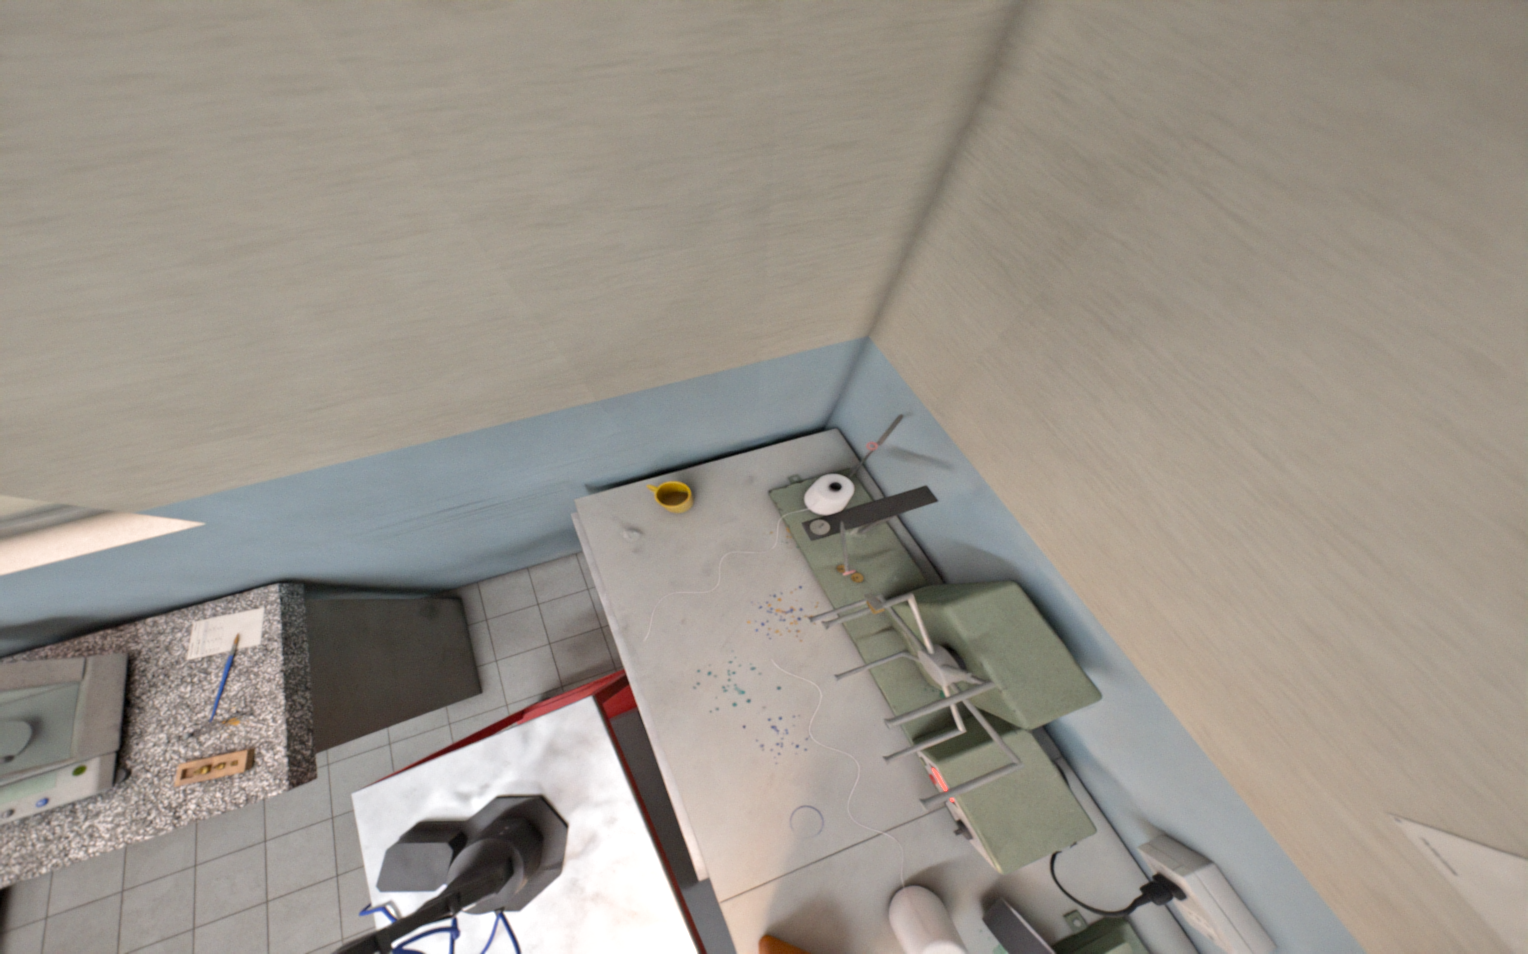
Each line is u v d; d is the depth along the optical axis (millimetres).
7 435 473
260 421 569
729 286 599
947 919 716
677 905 806
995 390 608
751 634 970
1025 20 379
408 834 827
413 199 375
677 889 838
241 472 658
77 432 497
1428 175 240
